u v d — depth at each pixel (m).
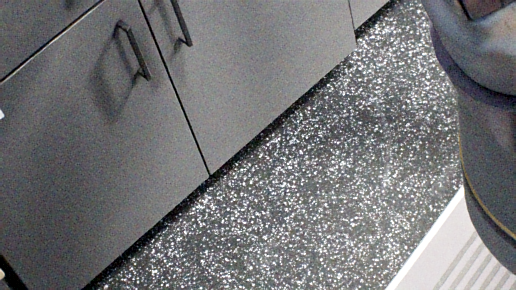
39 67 1.709
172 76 1.956
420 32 2.409
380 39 2.421
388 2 2.483
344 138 2.279
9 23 1.612
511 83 0.840
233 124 2.172
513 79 0.831
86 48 1.761
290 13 2.100
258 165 2.285
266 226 2.190
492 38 0.782
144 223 2.144
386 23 2.446
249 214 2.216
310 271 2.107
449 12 0.810
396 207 2.151
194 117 2.069
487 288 1.692
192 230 2.222
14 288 2.228
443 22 0.814
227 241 2.188
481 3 0.717
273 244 2.161
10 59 1.654
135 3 1.784
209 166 2.193
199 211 2.247
